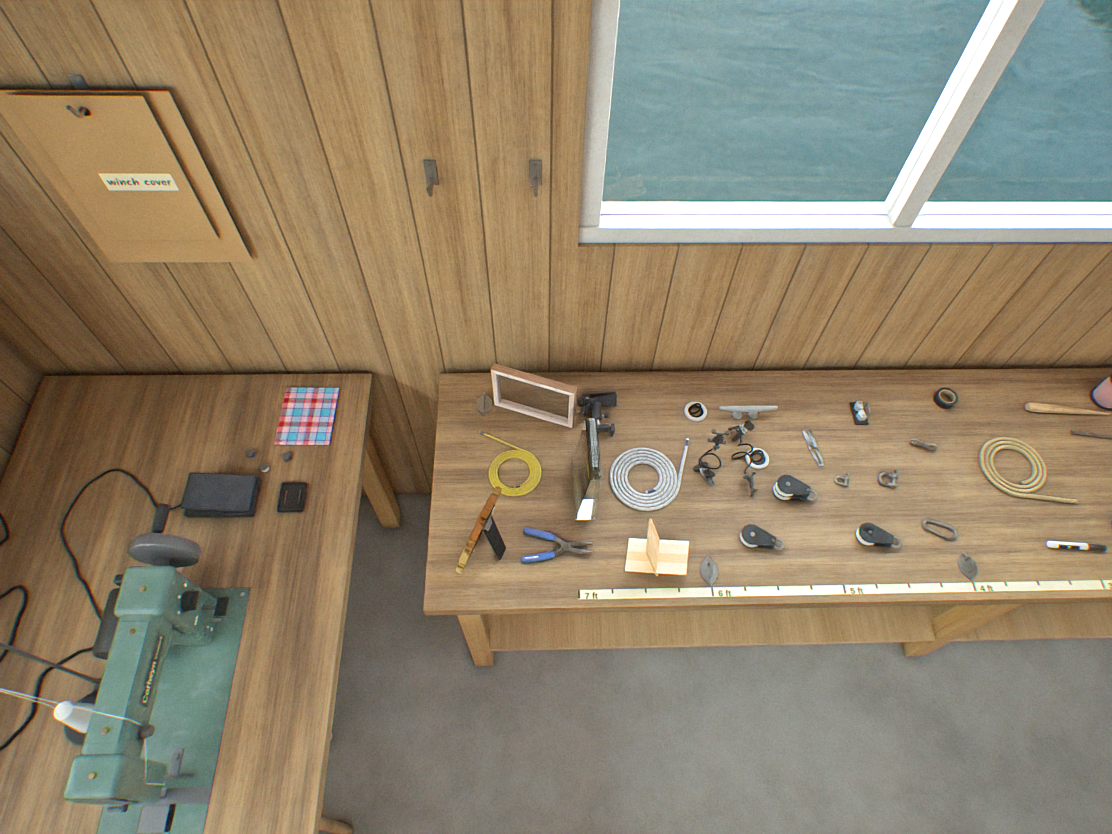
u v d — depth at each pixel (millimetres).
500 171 1409
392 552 2535
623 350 1924
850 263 1660
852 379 1980
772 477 1824
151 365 1924
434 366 1963
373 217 1501
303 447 1831
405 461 2429
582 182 1457
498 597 1652
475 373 1957
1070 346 1965
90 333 1802
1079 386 1989
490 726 2261
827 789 2197
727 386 1958
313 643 1590
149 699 1340
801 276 1693
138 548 1423
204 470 1792
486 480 1799
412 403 2120
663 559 1677
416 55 1200
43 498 1743
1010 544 1751
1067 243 1634
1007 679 2374
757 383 1965
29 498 1743
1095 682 2377
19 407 1854
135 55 1187
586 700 2307
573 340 1881
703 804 2168
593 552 1712
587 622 2210
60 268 1604
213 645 1583
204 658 1568
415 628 2406
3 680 1535
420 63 1213
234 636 1593
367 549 2538
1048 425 1923
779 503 1789
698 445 1864
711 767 2219
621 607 1652
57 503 1738
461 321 1801
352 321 1789
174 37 1163
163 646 1392
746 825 2143
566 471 1817
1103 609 2274
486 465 1819
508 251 1597
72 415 1859
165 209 1429
